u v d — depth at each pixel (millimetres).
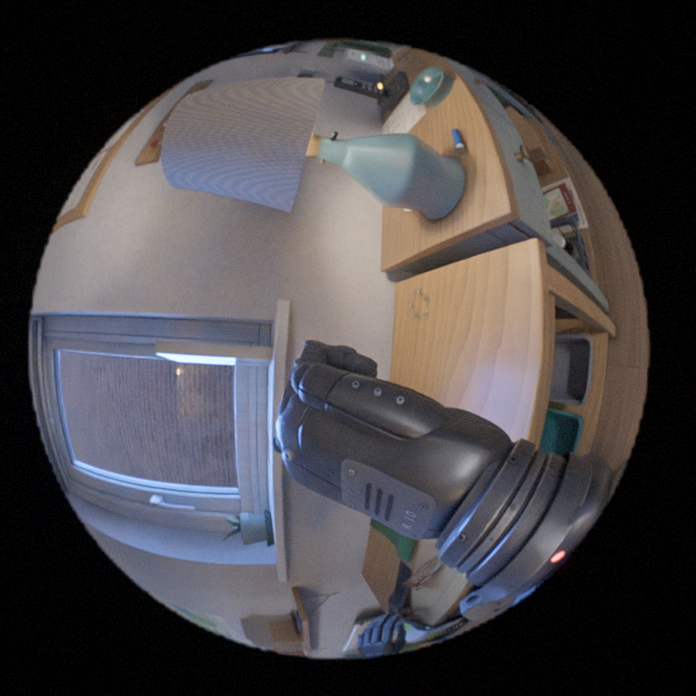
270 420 472
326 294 518
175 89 301
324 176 500
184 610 380
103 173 296
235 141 173
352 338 541
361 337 547
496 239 307
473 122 226
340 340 532
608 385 487
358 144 247
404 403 86
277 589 508
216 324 575
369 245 543
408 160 242
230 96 141
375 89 396
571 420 507
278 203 259
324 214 506
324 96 479
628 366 396
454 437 75
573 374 522
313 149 248
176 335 542
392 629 216
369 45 425
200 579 432
